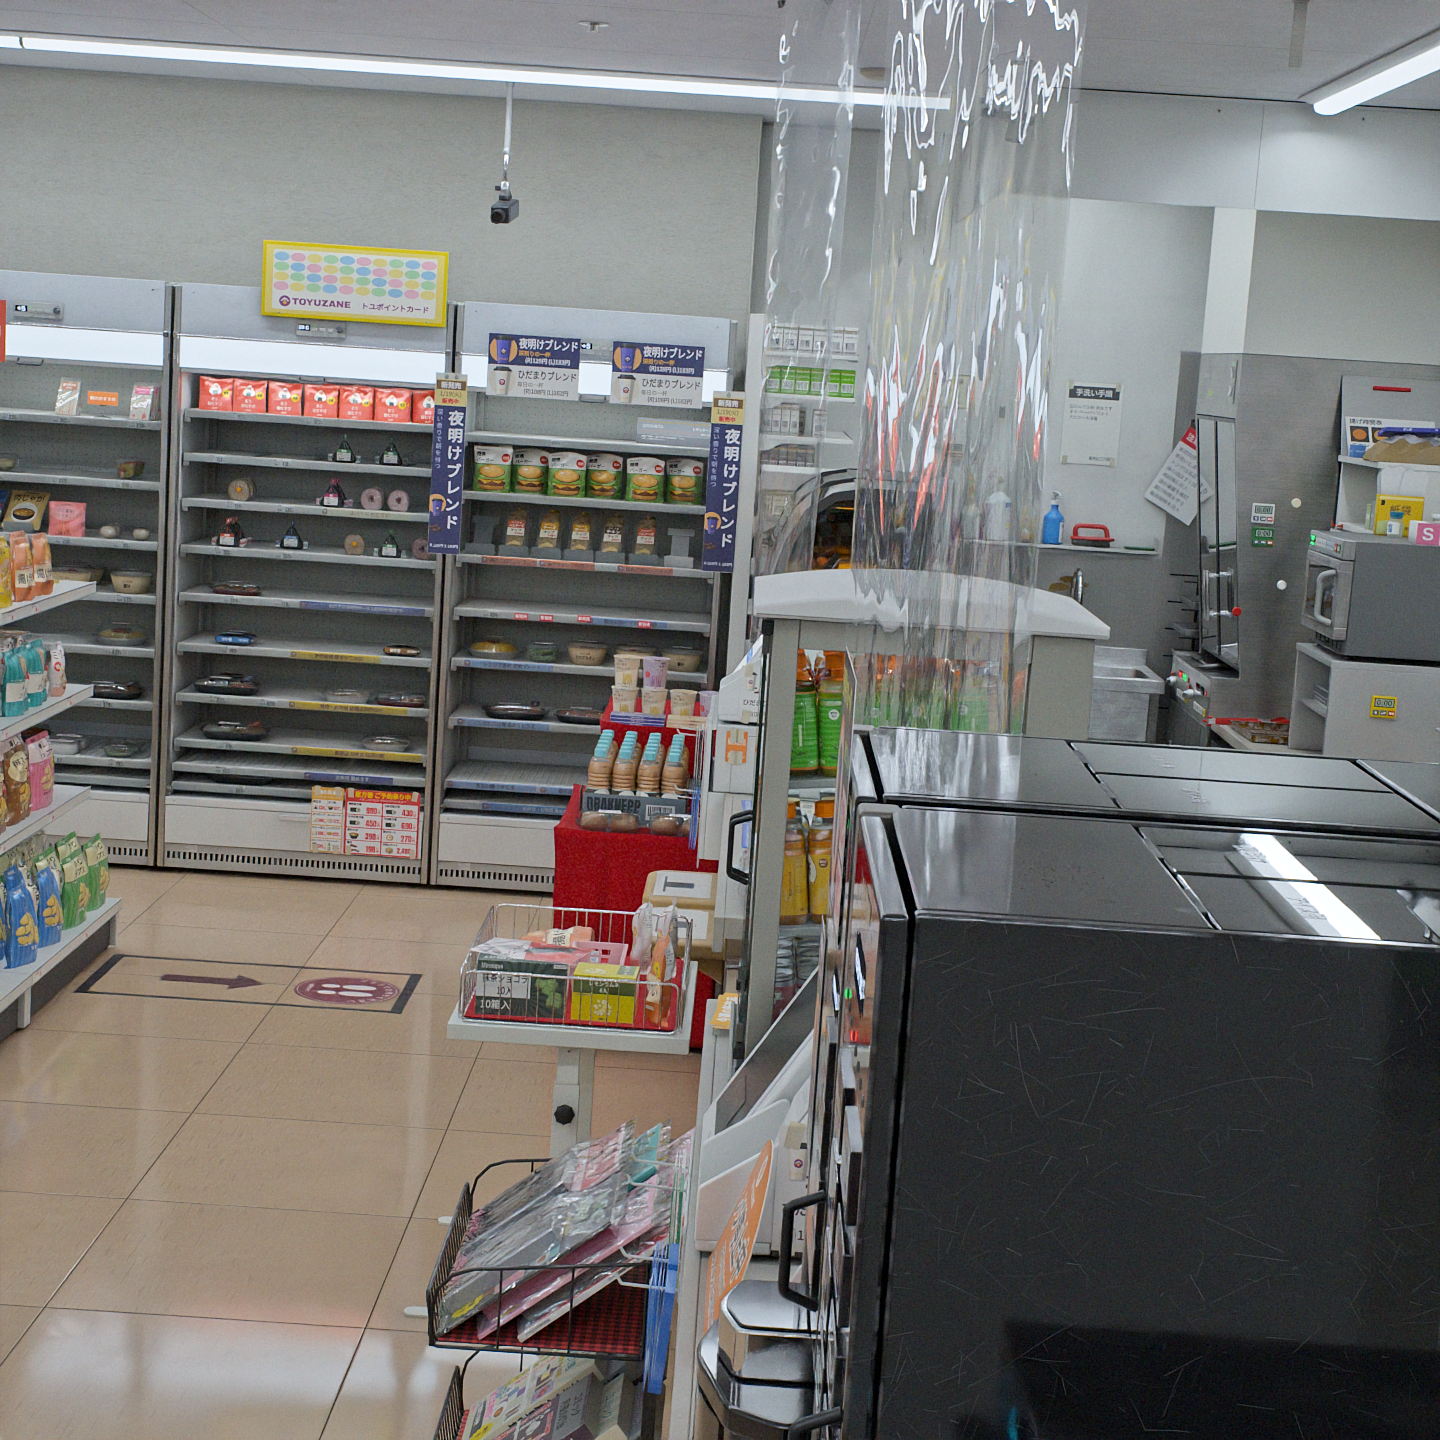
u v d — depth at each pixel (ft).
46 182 28.738
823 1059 5.761
